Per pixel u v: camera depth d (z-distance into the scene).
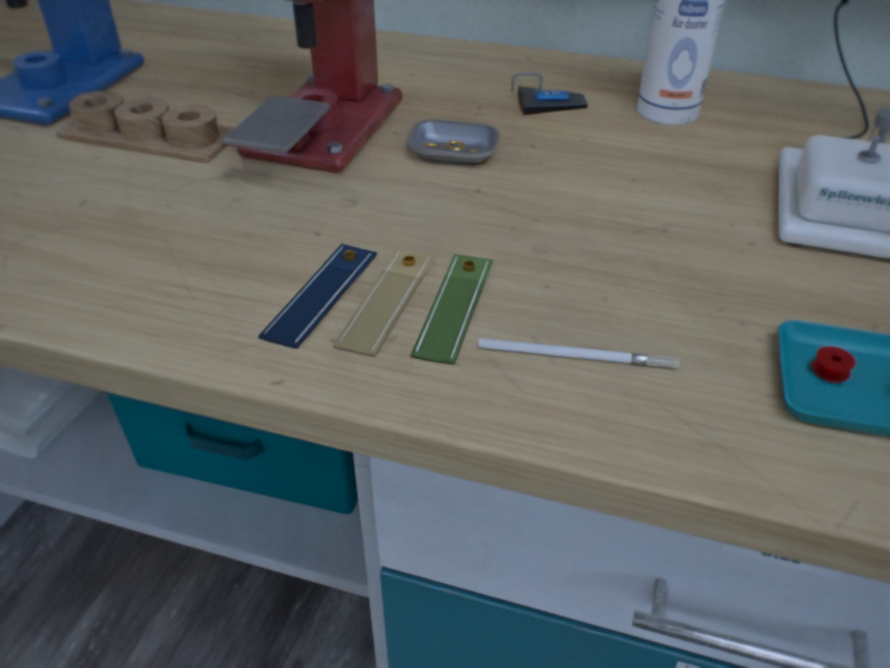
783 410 0.516
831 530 0.447
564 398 0.523
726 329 0.577
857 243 0.634
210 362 0.548
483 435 0.498
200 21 1.047
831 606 0.518
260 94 0.877
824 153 0.649
